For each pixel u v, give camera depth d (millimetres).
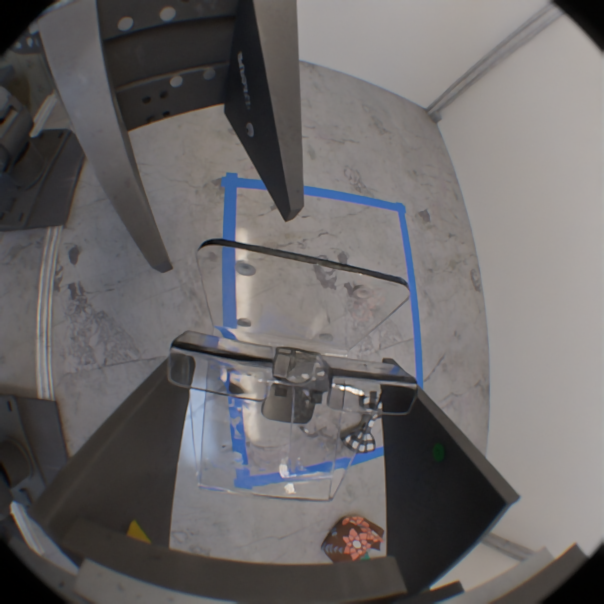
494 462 477
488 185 527
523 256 458
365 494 376
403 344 449
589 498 205
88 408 257
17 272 237
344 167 468
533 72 305
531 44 268
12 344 220
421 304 480
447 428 53
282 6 52
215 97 96
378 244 464
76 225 285
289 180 90
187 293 335
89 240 291
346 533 317
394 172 519
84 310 277
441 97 580
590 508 190
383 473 395
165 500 56
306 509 337
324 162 453
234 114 99
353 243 444
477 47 374
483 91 463
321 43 443
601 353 275
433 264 512
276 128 77
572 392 326
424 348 466
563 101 269
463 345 512
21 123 142
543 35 223
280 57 64
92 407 260
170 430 66
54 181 252
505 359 501
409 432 69
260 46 59
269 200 400
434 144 614
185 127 367
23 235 245
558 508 266
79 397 255
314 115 469
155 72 68
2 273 223
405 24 363
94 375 270
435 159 597
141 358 299
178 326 324
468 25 316
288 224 405
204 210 360
